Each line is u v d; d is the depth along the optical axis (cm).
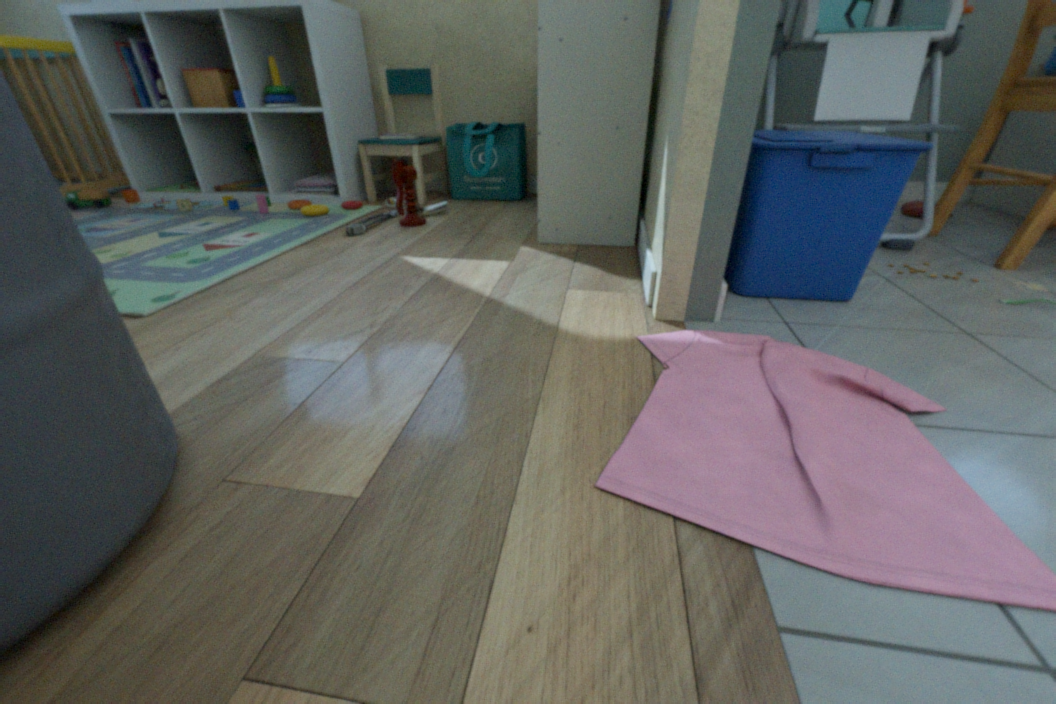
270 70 201.0
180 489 54.8
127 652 38.6
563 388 73.4
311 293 110.6
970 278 116.6
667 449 59.8
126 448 44.9
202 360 82.2
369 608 41.8
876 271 121.8
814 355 81.1
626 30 117.5
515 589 43.3
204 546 47.7
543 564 45.6
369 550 47.2
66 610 41.8
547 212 143.2
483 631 39.9
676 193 83.7
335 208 193.9
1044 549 46.7
